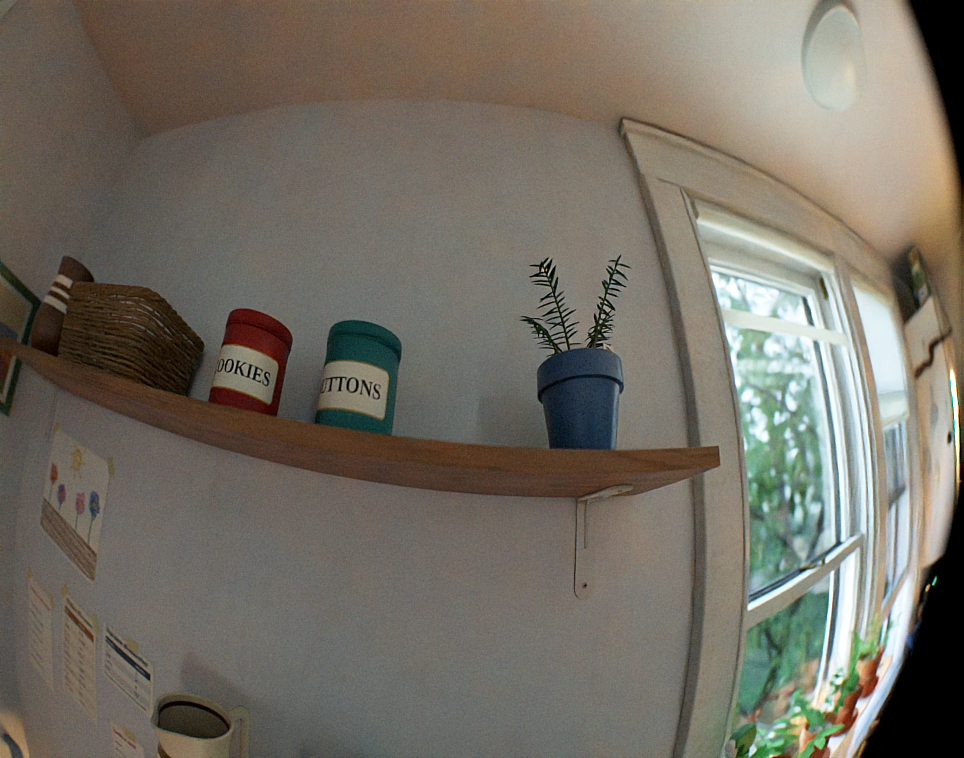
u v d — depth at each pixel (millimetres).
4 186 409
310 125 797
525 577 419
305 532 462
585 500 447
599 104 716
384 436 310
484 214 651
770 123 538
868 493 292
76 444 518
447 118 768
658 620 363
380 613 415
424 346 558
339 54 722
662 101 650
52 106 512
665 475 294
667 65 575
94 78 638
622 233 620
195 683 364
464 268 608
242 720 322
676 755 248
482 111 774
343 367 399
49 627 352
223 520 469
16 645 301
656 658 339
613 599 389
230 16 628
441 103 793
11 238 458
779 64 407
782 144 558
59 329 488
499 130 744
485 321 568
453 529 454
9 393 458
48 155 539
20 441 494
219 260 658
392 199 679
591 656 362
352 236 651
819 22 232
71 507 466
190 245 684
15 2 258
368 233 650
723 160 664
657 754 266
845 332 489
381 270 617
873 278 493
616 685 336
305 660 390
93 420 540
